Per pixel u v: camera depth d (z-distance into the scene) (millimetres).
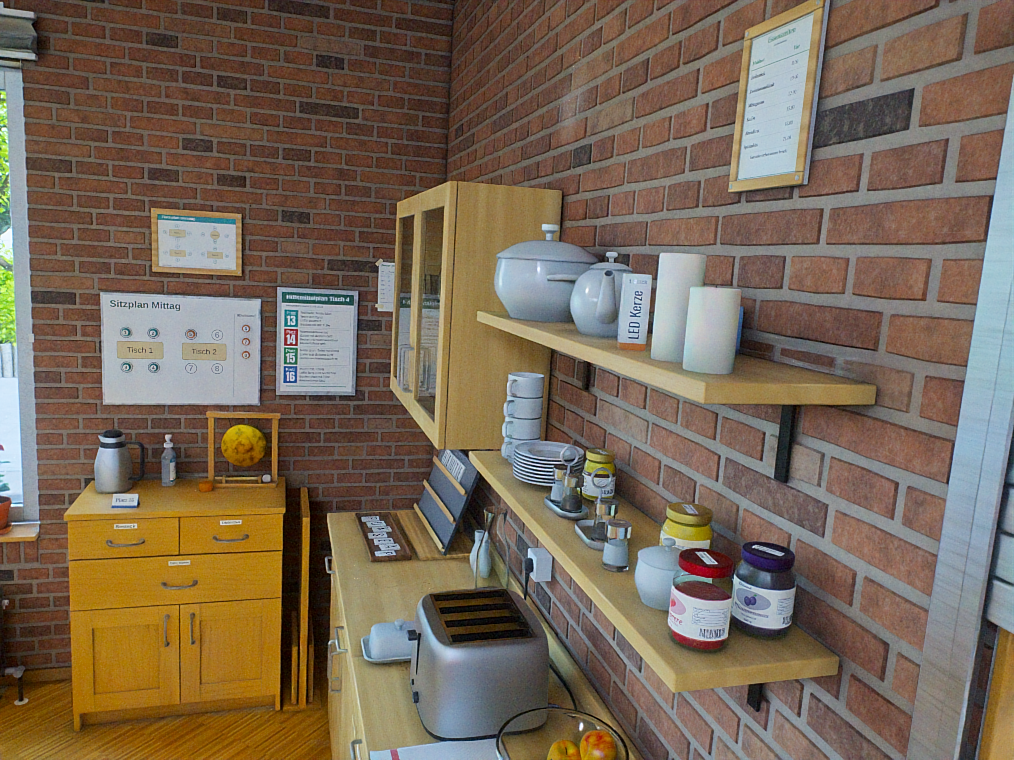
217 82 2978
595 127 1704
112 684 2851
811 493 1000
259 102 3032
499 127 2468
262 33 2992
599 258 1674
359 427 3360
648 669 1424
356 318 3265
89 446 3073
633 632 975
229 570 2892
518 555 2219
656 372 924
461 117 3008
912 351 838
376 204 3221
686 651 926
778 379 881
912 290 840
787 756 1040
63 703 3023
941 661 749
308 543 2942
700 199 1277
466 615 1632
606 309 1233
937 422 810
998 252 696
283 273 3165
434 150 3251
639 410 1484
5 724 2874
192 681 2924
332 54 3079
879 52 897
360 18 3083
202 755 2764
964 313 780
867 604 898
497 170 2499
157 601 2838
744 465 1145
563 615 1859
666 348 989
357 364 3311
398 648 1808
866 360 910
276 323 3190
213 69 2967
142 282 3022
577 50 1816
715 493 1214
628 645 1506
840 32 955
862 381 912
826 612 964
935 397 809
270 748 2825
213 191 3039
